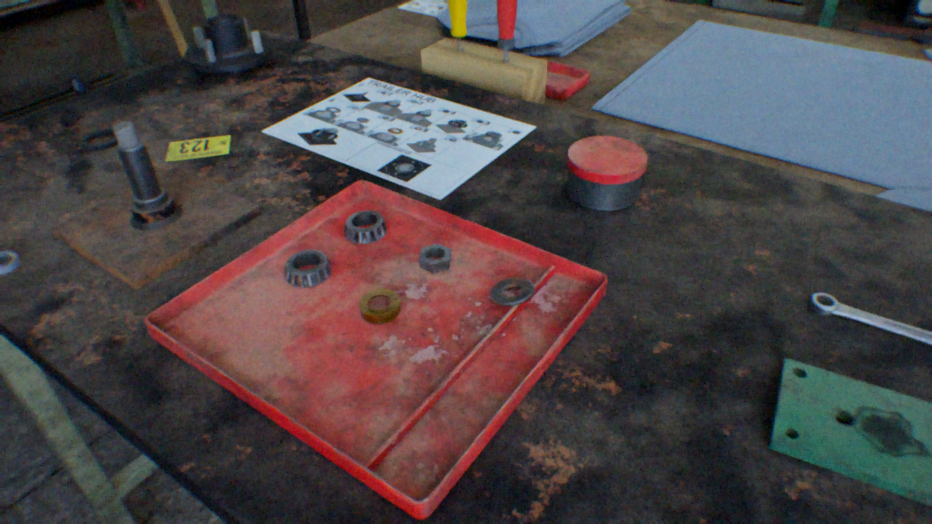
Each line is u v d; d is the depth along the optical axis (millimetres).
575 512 421
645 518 417
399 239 659
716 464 448
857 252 633
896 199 787
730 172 756
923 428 456
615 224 677
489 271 616
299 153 809
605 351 534
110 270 622
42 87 3112
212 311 577
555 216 690
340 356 531
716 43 1214
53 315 579
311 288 600
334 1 4129
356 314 571
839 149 887
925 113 970
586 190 690
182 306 571
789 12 3022
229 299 590
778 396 482
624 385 505
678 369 517
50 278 621
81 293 602
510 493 433
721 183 737
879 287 591
